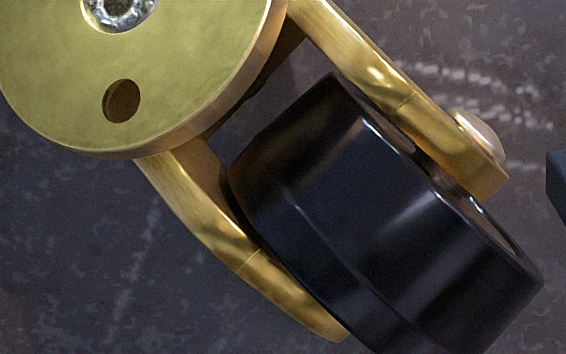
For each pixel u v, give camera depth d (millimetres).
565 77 144
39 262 159
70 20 122
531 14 143
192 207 121
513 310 123
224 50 112
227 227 121
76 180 155
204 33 114
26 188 156
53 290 160
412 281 114
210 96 112
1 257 159
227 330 159
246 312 158
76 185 155
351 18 145
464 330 119
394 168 114
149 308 159
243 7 112
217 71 112
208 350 160
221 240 121
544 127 147
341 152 116
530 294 123
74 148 118
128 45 118
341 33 118
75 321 161
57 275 159
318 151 118
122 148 115
